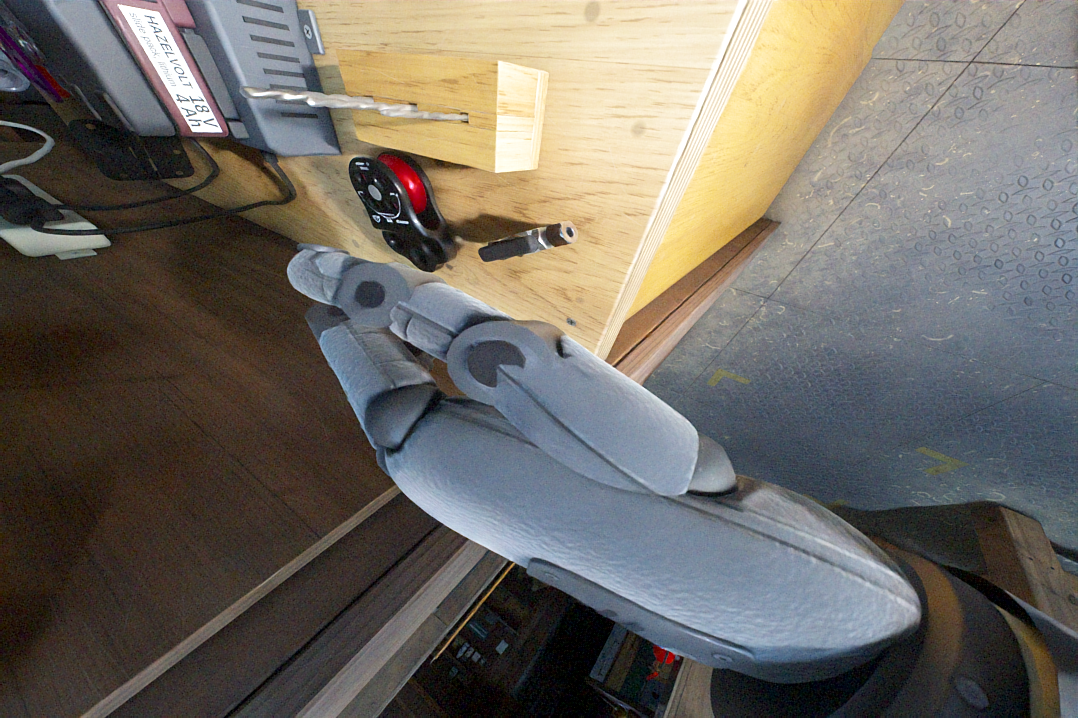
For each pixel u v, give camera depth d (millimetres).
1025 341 747
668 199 173
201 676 123
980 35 551
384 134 194
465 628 4938
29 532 142
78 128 369
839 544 56
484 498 60
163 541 144
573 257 217
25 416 185
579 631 4319
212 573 137
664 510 57
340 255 81
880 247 780
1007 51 547
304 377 230
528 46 156
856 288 853
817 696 52
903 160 679
